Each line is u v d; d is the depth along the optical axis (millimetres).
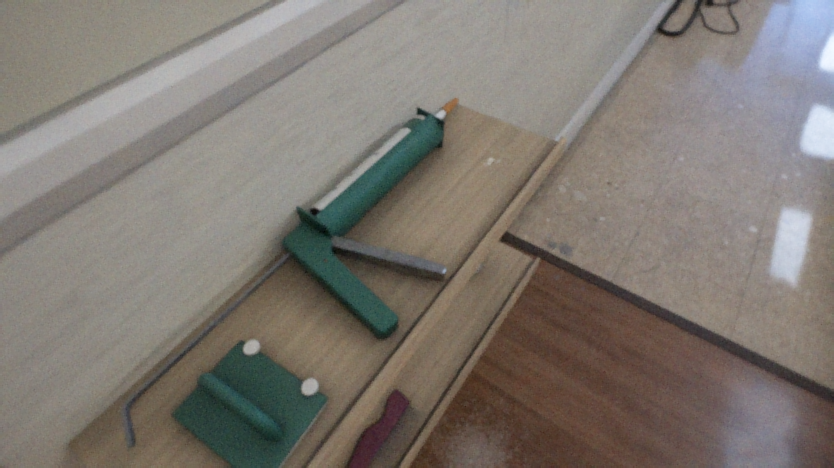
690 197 1377
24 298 324
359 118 558
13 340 330
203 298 467
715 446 920
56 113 289
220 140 406
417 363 750
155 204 379
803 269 1191
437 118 611
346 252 500
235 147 422
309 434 400
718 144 1533
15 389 346
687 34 2034
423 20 585
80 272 350
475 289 841
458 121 692
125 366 421
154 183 370
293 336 463
